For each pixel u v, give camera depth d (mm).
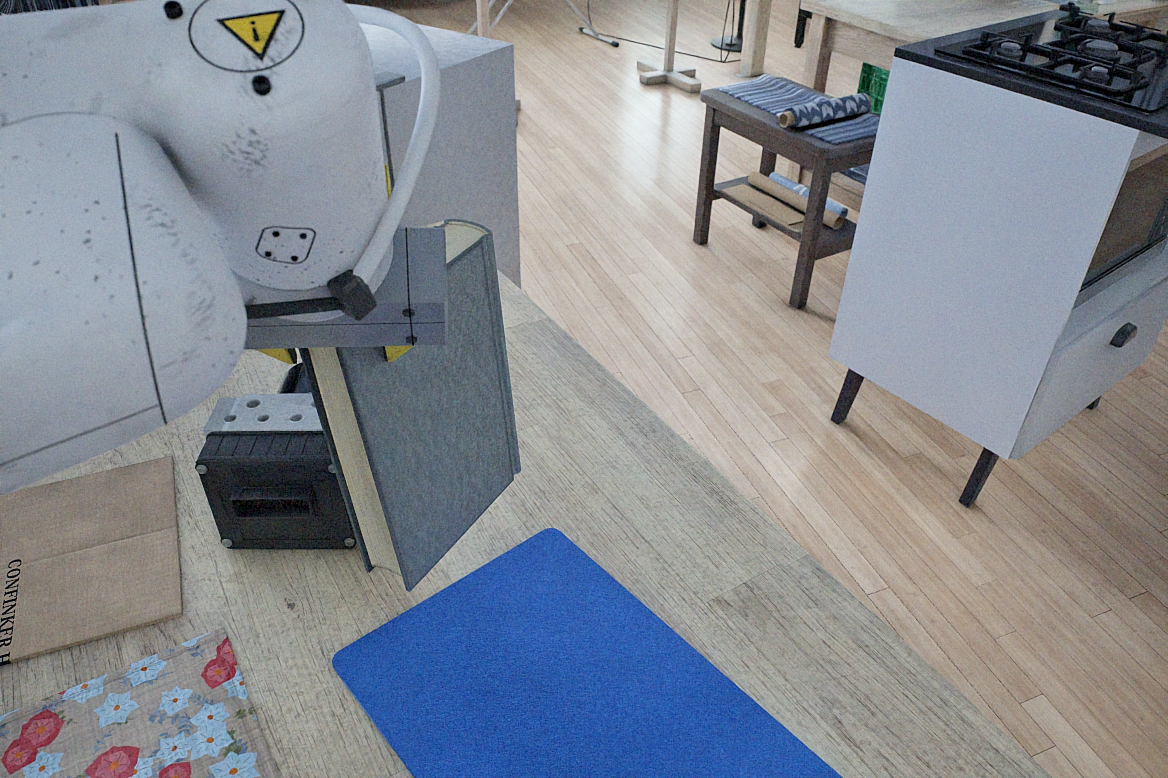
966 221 1690
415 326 427
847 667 666
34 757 588
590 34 5132
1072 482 2029
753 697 644
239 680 645
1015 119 1537
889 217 1830
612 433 891
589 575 732
